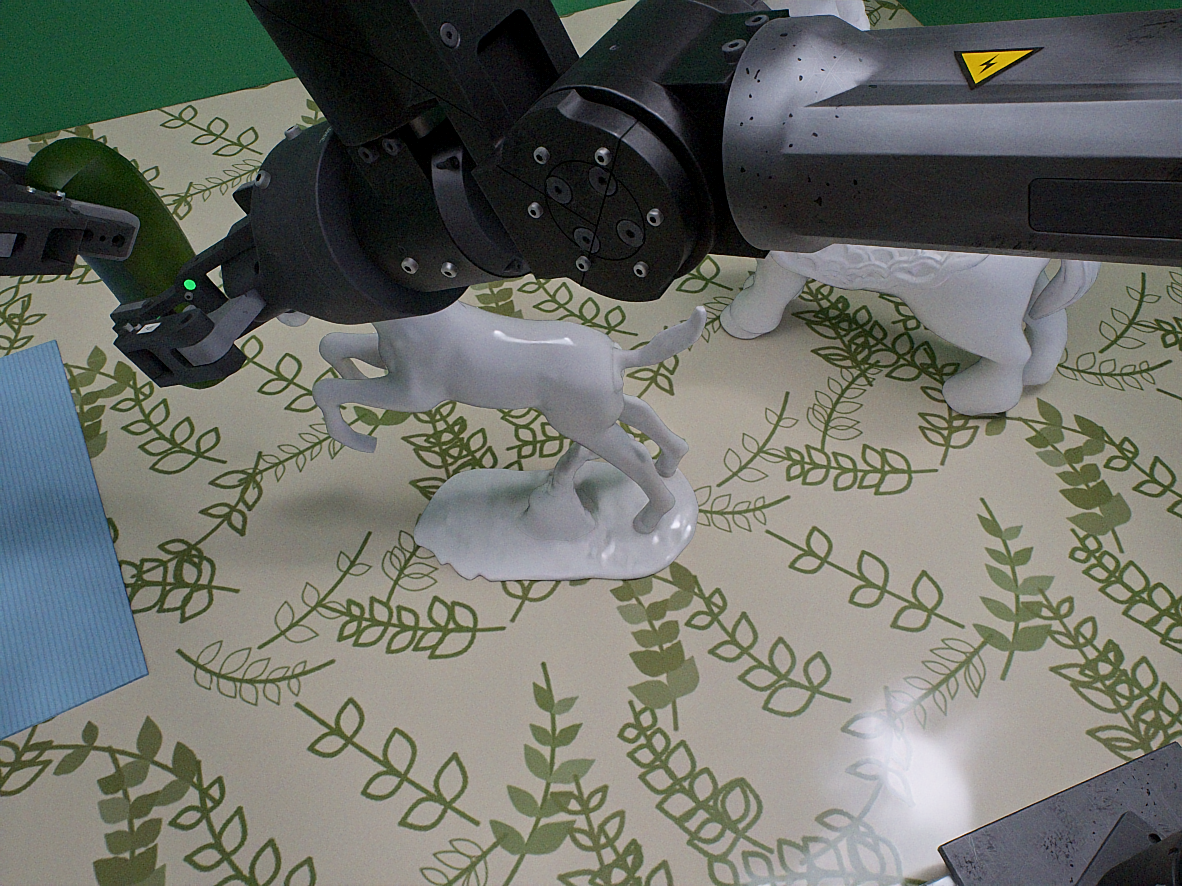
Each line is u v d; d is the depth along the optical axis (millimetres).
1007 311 575
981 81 200
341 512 626
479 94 266
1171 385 675
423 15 253
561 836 508
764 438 655
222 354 361
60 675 562
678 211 234
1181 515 615
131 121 867
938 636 570
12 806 523
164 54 843
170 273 480
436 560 604
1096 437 651
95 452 657
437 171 297
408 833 510
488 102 269
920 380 682
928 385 679
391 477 641
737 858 500
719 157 238
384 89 277
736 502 625
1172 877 382
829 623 575
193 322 353
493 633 575
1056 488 628
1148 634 569
